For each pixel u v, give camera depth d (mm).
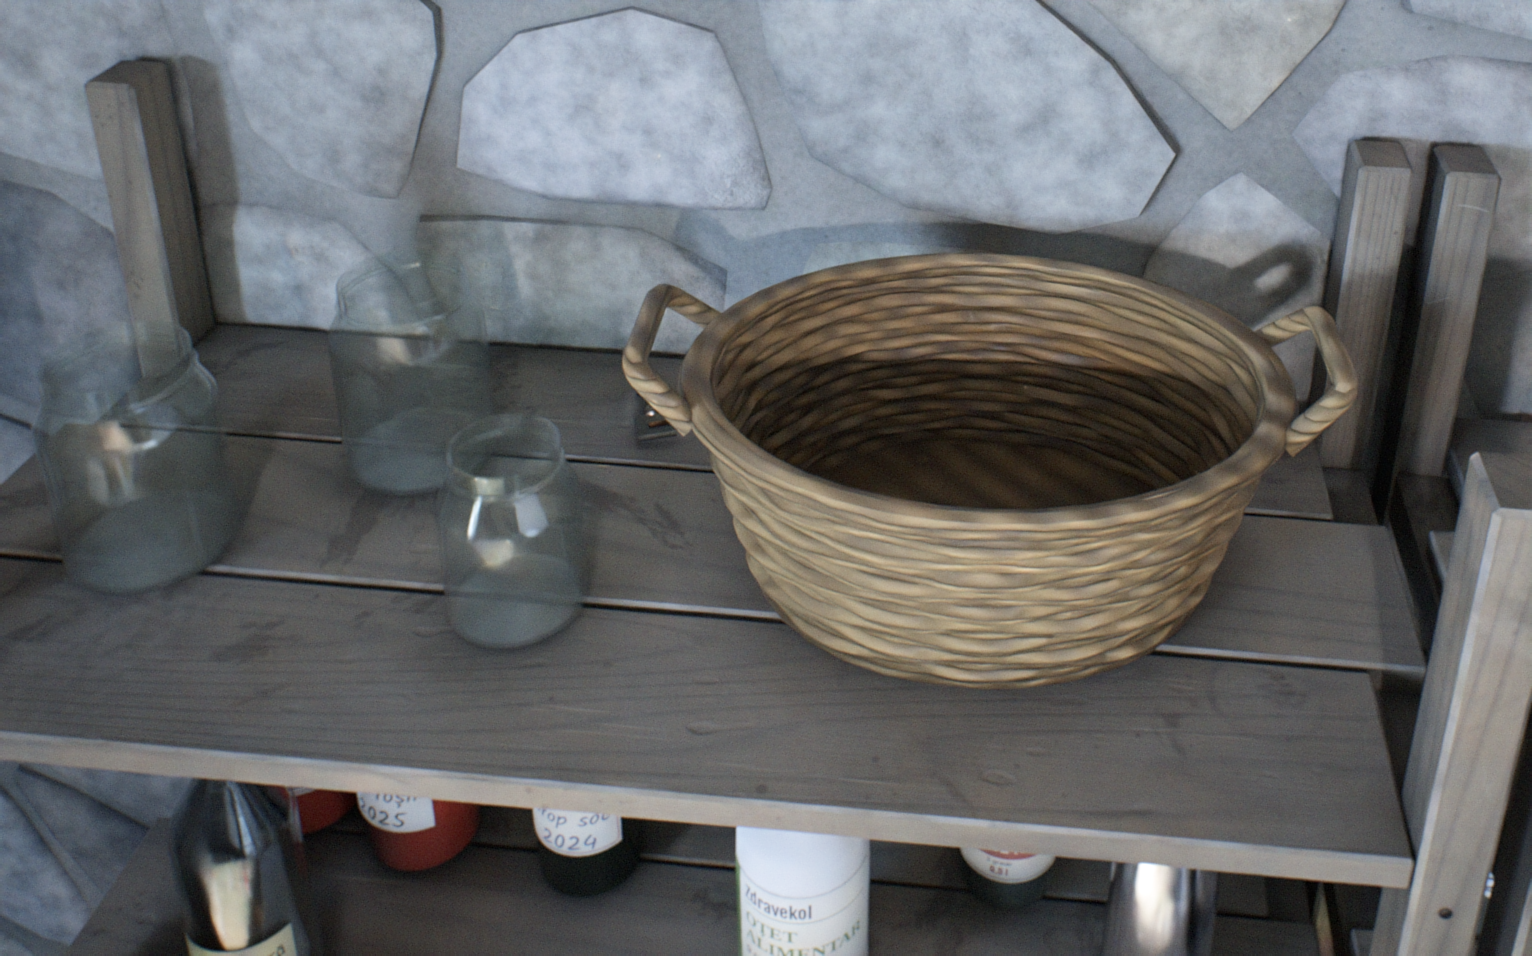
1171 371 934
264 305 1102
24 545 876
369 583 860
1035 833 723
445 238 1070
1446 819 698
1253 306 1045
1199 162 1013
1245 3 959
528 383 1047
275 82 1037
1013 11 971
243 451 964
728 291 1080
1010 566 746
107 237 1099
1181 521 762
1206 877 913
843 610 789
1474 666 662
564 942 1041
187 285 1063
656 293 857
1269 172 1012
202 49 1037
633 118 1021
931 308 965
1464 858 706
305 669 797
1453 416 1005
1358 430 1014
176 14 1028
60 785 1324
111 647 806
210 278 1097
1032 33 975
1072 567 747
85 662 796
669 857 1108
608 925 1055
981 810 730
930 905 1079
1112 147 1002
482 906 1064
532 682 795
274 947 937
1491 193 939
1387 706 827
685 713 779
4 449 1174
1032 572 748
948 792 739
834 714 783
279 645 812
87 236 1098
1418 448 1016
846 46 991
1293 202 1019
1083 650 796
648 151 1030
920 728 776
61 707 767
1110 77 985
